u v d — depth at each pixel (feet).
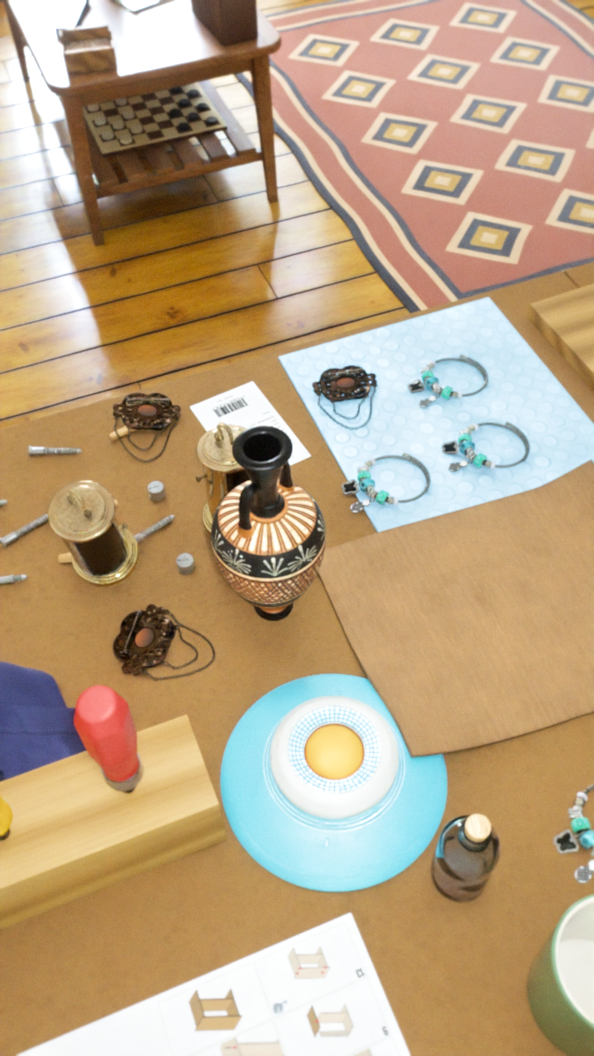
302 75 9.214
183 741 2.071
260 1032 1.918
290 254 7.487
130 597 2.584
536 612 2.505
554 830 2.165
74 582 2.618
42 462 2.899
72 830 1.953
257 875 2.114
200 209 7.891
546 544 2.643
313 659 2.454
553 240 7.493
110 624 2.531
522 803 2.206
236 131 7.718
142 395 3.012
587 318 3.181
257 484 2.089
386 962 1.997
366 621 2.505
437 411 2.989
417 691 2.346
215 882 2.106
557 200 7.832
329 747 2.101
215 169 7.571
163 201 7.973
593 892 2.078
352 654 2.461
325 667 2.438
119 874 2.074
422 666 2.405
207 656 2.465
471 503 2.754
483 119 8.647
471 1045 1.898
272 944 2.023
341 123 8.648
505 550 2.633
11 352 6.826
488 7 10.054
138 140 7.586
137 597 2.584
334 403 2.994
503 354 3.149
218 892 2.093
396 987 1.967
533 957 1.998
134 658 2.442
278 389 3.079
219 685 2.412
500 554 2.625
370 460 2.835
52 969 2.000
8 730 2.327
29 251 7.573
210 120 7.701
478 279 7.206
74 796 1.998
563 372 3.105
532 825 2.173
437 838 2.158
